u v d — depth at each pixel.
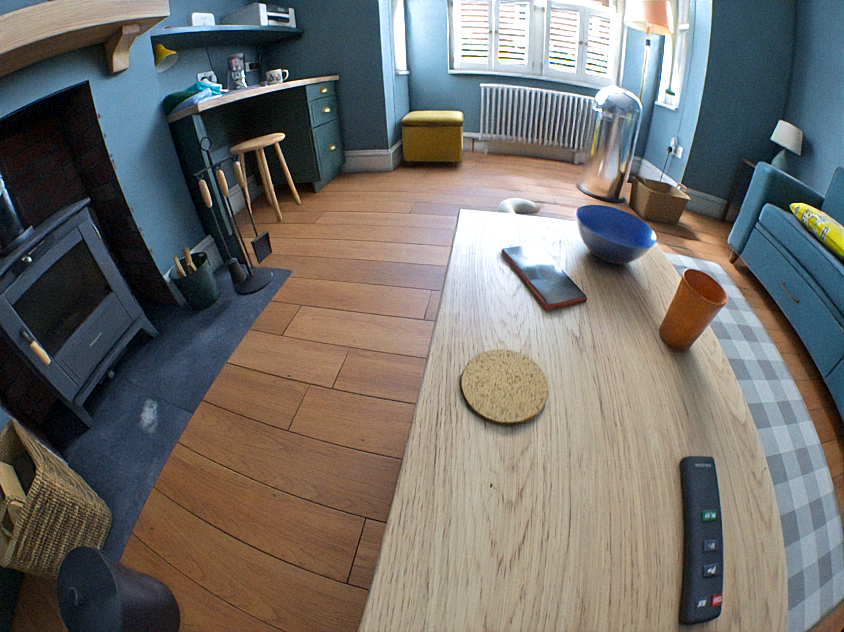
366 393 0.794
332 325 0.991
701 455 0.218
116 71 0.520
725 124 1.248
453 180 1.960
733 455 0.204
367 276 1.182
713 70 1.055
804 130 0.783
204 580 0.395
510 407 0.290
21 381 0.506
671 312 0.323
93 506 0.382
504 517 0.215
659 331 0.356
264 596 0.398
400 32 1.940
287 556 0.473
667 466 0.220
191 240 1.115
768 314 0.890
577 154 2.274
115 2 0.316
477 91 2.227
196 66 1.147
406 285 1.131
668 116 1.675
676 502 0.190
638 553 0.166
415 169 2.169
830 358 0.462
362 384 0.816
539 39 1.851
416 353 0.893
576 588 0.158
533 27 1.758
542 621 0.142
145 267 0.977
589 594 0.151
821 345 0.521
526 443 0.265
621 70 1.789
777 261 0.817
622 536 0.182
